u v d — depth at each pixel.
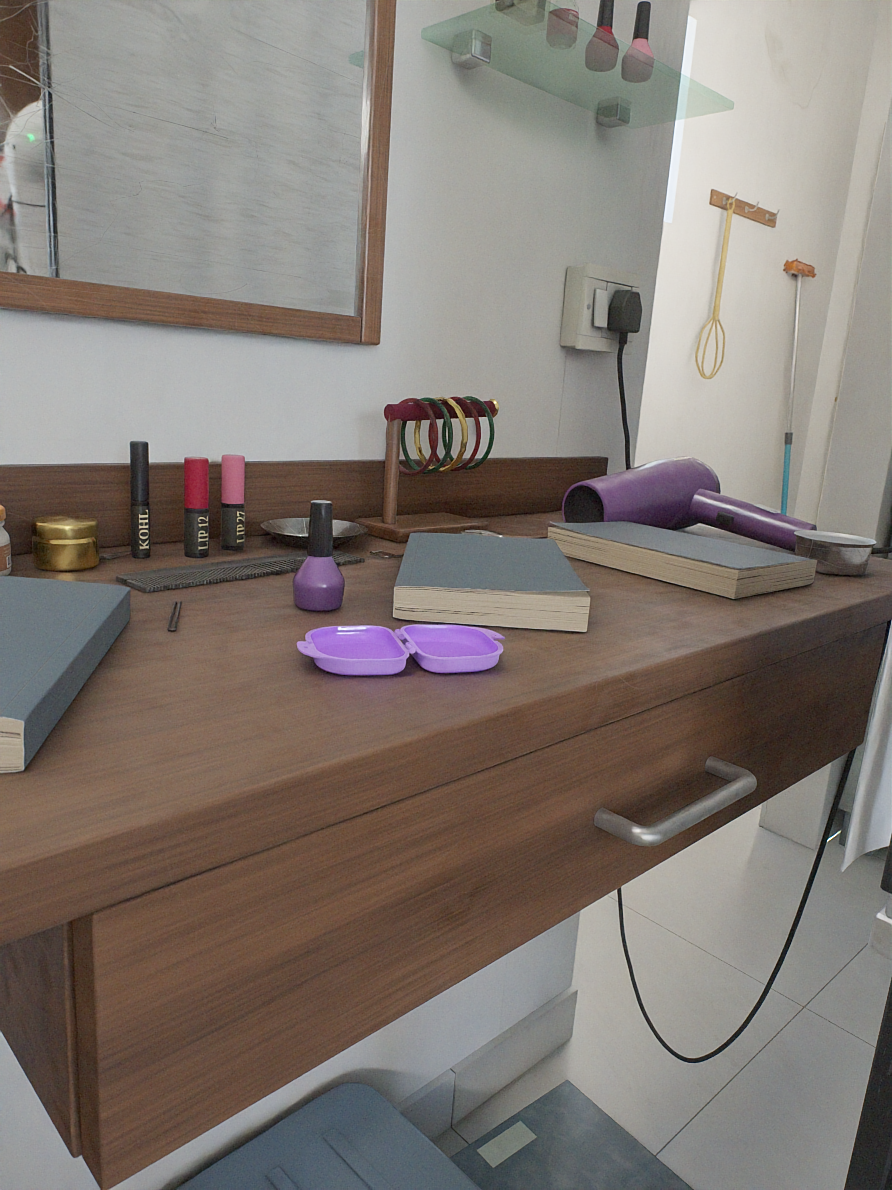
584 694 0.400
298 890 0.311
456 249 0.807
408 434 0.816
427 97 0.747
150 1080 0.284
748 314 3.328
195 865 0.271
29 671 0.314
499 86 0.799
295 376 0.718
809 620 0.561
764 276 3.346
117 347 0.613
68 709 0.333
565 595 0.483
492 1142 1.064
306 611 0.493
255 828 0.284
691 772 0.504
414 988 0.370
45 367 0.583
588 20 0.858
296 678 0.383
